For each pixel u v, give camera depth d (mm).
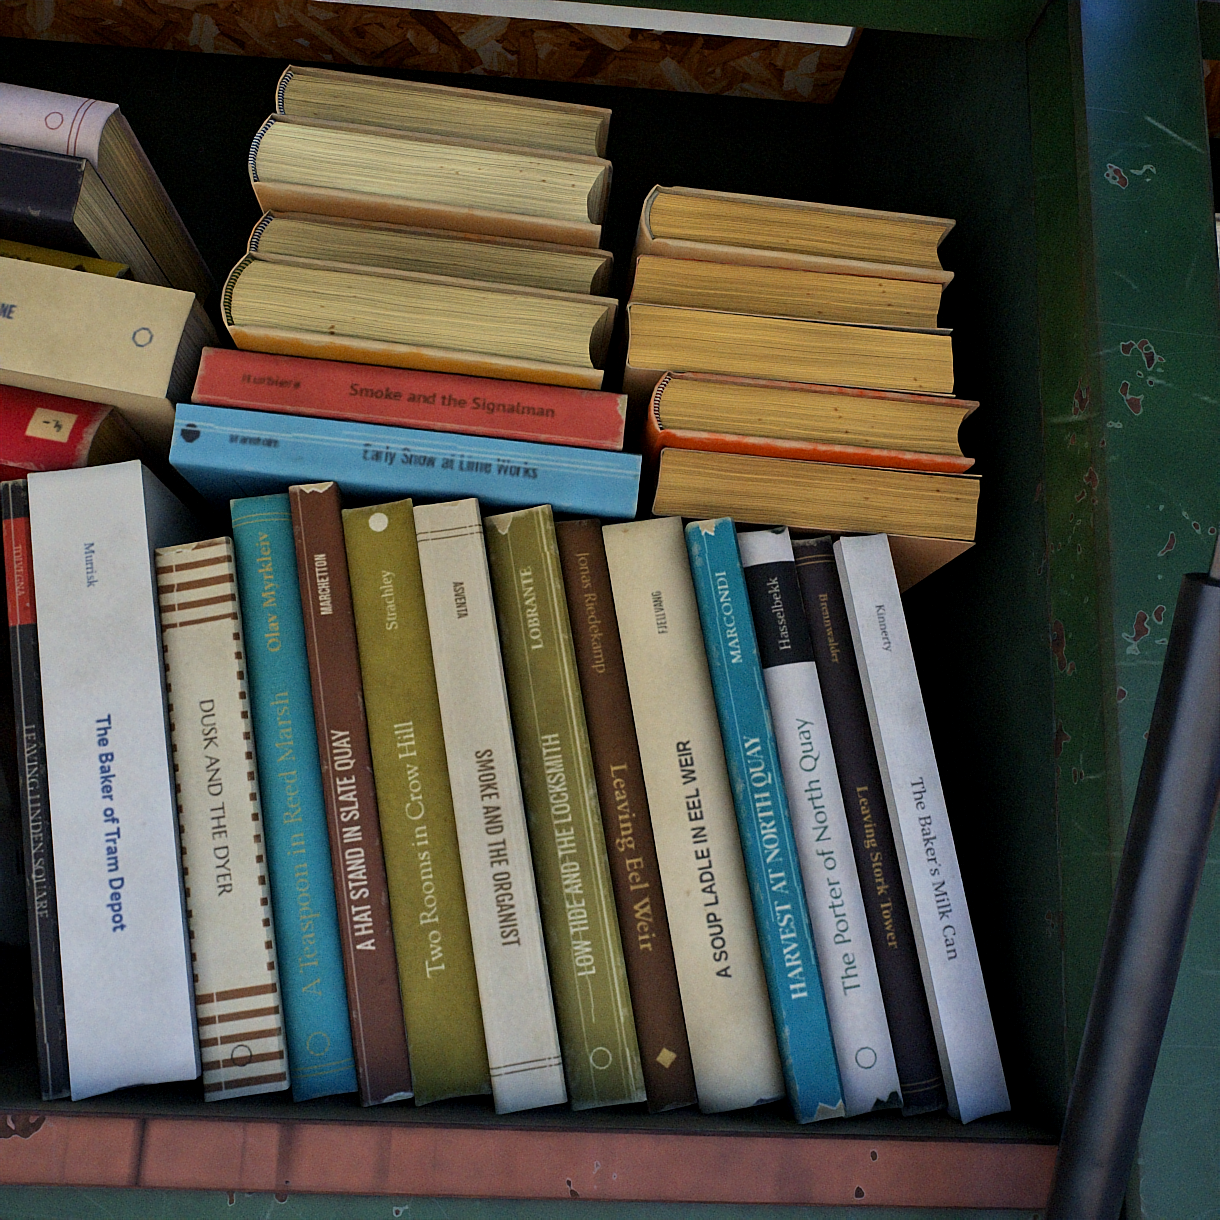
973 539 436
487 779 392
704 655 415
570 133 460
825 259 448
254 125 747
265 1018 372
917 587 551
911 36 608
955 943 397
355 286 420
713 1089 382
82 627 391
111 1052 365
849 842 404
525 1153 353
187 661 397
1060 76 419
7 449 414
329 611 405
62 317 417
